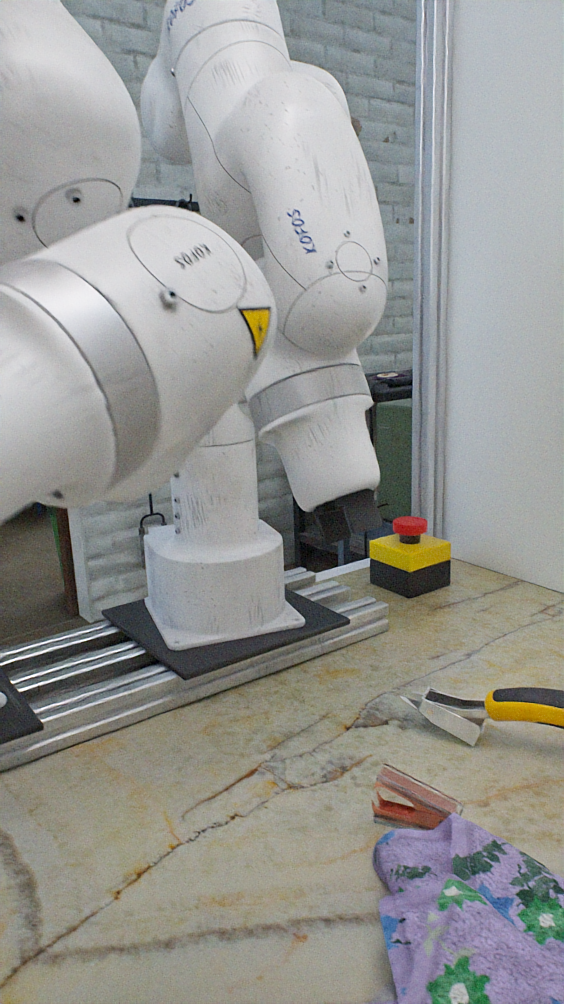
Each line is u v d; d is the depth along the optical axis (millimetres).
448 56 832
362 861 448
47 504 254
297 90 428
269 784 524
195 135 487
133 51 2615
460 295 887
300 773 535
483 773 527
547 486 835
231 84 471
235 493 663
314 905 417
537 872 373
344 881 433
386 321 3585
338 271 409
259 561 665
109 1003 363
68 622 2928
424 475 947
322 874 439
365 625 748
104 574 2914
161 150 595
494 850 391
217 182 465
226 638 667
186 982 372
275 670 683
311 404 445
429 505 954
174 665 626
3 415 191
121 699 595
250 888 431
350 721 599
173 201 2795
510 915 356
